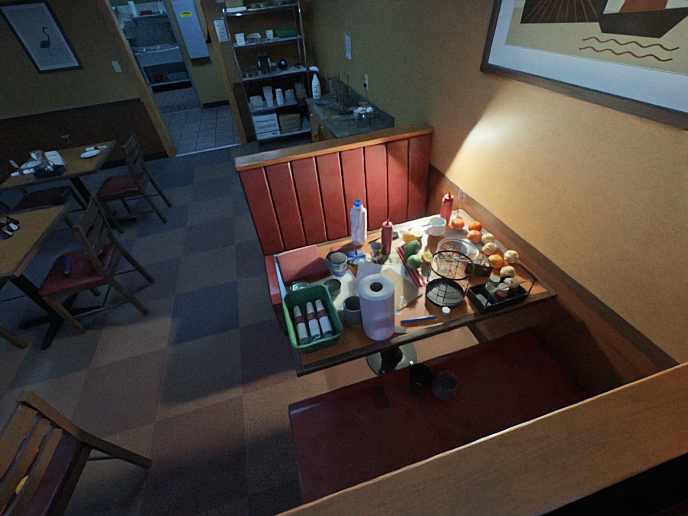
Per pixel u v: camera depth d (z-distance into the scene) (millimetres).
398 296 1280
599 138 953
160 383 1885
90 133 4162
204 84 6229
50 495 1106
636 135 858
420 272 1377
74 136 4132
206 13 3692
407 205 2092
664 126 794
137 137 4345
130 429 1695
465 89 1480
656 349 938
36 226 1967
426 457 1105
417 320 1185
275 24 3954
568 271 1175
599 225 1018
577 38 935
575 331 1210
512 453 574
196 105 6760
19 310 2460
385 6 2026
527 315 1447
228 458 1548
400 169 1919
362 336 1156
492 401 1223
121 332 2206
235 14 3784
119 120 4158
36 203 2842
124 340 2151
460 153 1638
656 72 776
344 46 2971
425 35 1683
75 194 3170
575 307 1181
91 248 1876
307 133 4534
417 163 1928
